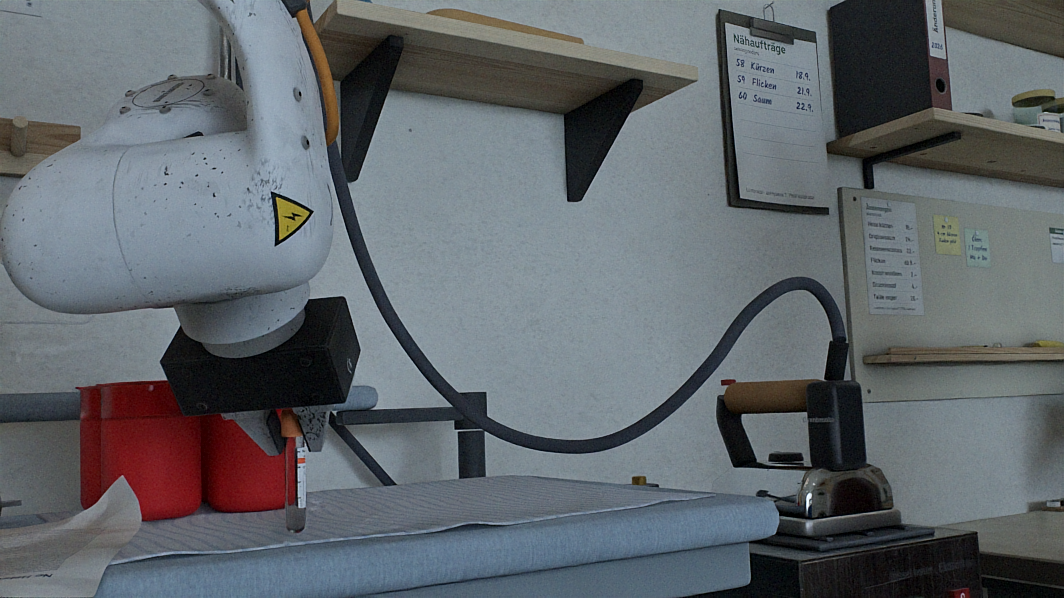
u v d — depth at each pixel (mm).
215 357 540
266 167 392
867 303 1650
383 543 556
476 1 1328
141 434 698
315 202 414
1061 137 1646
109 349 1036
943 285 1763
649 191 1447
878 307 1663
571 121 1360
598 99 1301
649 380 1406
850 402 854
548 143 1362
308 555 530
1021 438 1852
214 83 481
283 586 515
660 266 1441
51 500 991
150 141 451
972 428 1779
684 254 1468
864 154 1673
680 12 1522
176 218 394
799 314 1581
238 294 422
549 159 1360
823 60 1683
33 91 1026
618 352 1383
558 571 626
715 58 1550
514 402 1286
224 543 564
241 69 395
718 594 830
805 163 1602
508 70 1189
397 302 1215
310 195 410
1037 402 1893
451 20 1070
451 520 639
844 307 1639
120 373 1039
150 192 396
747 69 1562
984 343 1806
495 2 1343
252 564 511
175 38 1110
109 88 1066
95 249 398
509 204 1317
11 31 1022
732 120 1534
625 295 1402
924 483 1692
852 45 1645
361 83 1137
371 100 1108
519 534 596
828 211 1625
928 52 1512
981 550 1384
